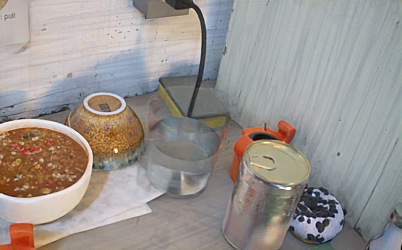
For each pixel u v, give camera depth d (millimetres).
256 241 533
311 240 561
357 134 573
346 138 588
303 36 610
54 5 602
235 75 738
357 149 577
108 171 618
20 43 604
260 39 676
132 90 762
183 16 737
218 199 614
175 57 775
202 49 607
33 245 432
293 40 626
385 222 562
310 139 639
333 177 619
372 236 583
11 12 569
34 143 556
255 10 671
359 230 599
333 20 566
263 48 675
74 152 554
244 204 517
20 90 642
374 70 534
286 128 639
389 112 529
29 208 475
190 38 771
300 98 638
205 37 603
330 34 574
